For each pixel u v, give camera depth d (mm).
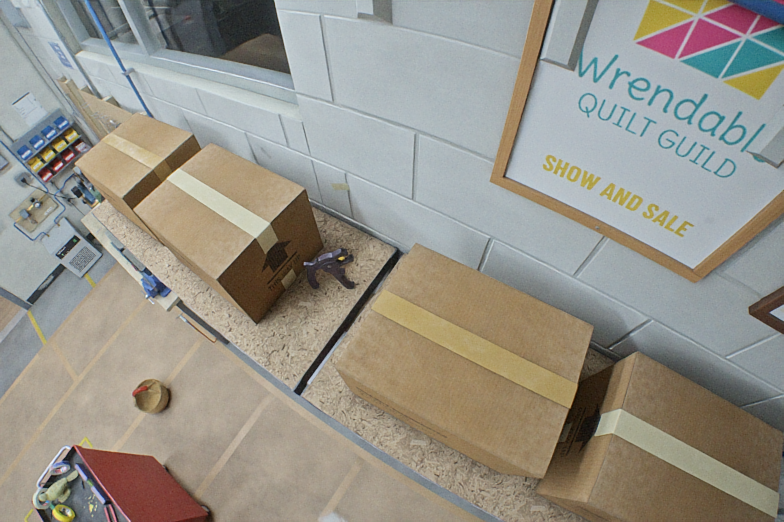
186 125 1206
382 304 648
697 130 338
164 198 822
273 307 928
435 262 695
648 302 609
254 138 996
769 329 455
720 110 304
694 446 470
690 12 256
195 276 986
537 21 357
